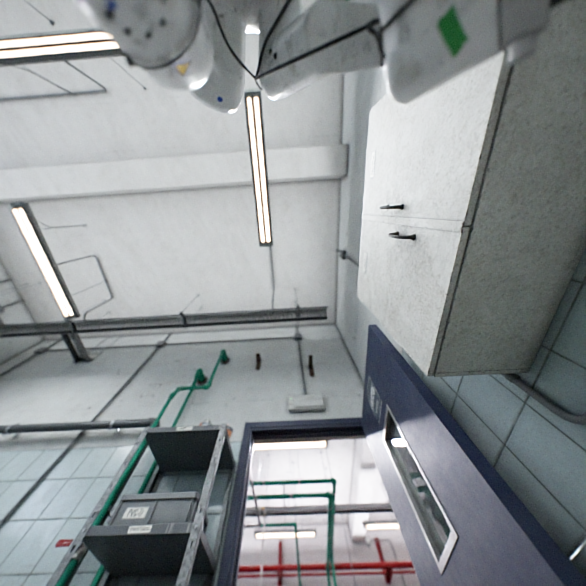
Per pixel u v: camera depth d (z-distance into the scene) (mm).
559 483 549
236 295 2897
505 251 476
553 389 549
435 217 541
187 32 221
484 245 471
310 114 2160
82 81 2066
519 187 428
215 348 2701
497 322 543
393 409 1054
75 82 2069
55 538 1156
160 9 188
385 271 830
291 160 2066
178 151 2280
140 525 893
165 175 2114
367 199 961
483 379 749
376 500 4712
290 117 2170
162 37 210
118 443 1631
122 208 2490
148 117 2171
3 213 2511
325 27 303
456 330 552
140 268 2758
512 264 487
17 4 1873
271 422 1701
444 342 566
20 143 2254
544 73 364
